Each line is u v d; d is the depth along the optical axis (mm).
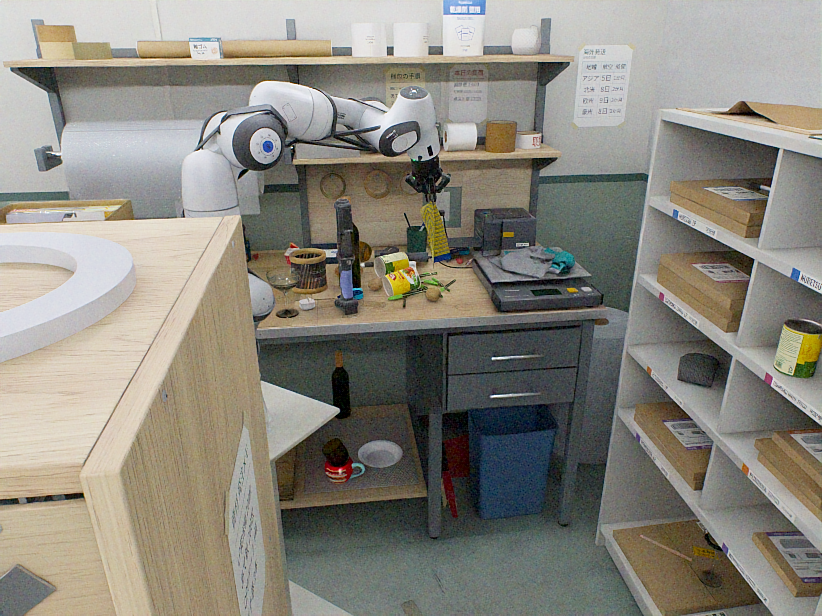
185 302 461
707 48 2112
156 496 334
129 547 299
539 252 2061
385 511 2420
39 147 2263
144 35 2164
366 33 2070
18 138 2243
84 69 2182
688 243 1814
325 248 2490
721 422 1478
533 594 2056
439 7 2247
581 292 1954
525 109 2429
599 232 2674
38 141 2255
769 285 1344
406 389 2824
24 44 2130
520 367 2024
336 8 2206
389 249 2296
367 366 2790
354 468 2396
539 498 2365
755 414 1481
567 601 2030
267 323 1859
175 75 2226
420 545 2257
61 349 392
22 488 289
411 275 2026
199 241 600
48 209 1854
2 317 400
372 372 2805
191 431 417
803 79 1693
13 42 2123
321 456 2466
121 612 314
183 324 426
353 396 2842
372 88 2327
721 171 1738
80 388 348
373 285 2077
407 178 1713
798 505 1262
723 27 2021
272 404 1570
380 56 2112
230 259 605
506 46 2275
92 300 425
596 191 2599
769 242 1302
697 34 2164
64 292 439
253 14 2181
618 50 2384
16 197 2321
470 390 2035
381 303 2001
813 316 1391
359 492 2269
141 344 398
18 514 288
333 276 2221
